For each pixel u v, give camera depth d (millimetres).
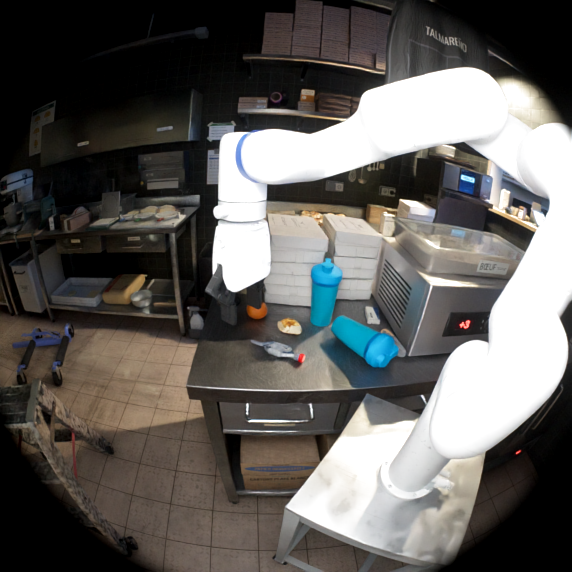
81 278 2351
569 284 185
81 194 2204
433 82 204
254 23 1655
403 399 744
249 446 954
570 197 151
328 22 1434
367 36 1477
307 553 838
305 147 343
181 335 2231
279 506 1076
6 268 1916
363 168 2347
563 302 195
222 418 727
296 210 2462
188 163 2214
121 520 812
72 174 2092
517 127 237
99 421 1330
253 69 1887
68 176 2092
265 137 320
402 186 2430
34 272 1906
